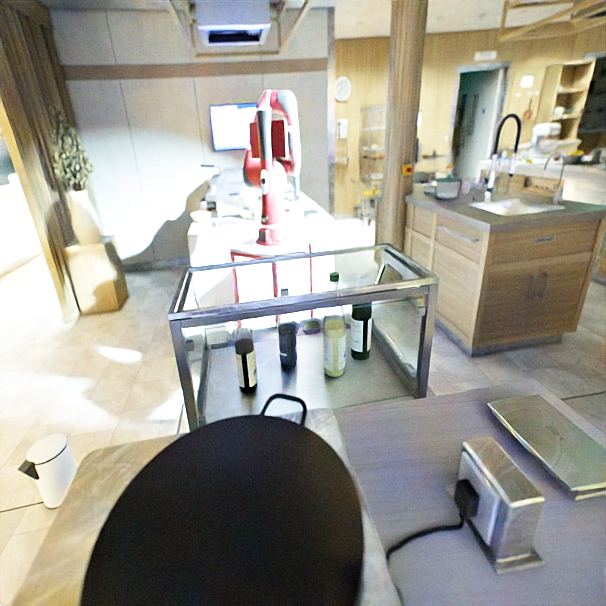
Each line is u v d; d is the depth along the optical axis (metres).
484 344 2.659
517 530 0.523
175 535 0.511
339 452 0.568
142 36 4.161
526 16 5.811
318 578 0.440
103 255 3.681
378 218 4.216
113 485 0.543
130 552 0.465
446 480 0.670
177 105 4.451
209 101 4.495
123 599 0.422
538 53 6.597
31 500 1.891
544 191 4.189
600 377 2.455
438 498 0.639
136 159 4.578
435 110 6.611
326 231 2.644
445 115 6.675
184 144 4.612
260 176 2.029
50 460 1.749
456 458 0.712
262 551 0.508
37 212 3.326
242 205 2.893
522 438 0.709
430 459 0.713
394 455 0.727
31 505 1.866
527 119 6.880
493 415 0.808
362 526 0.435
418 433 0.774
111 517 0.474
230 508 0.554
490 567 0.540
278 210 2.009
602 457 0.664
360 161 6.691
